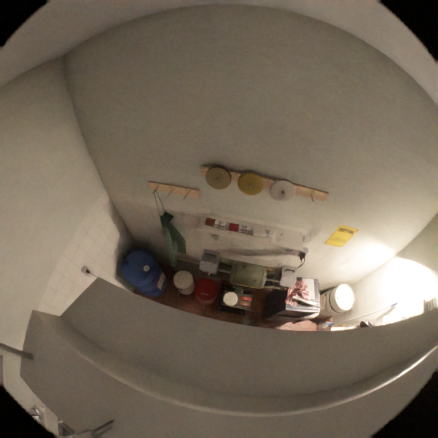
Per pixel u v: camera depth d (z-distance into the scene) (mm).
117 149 1060
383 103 407
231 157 938
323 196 935
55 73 497
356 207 924
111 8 182
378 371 74
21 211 609
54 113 667
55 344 73
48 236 867
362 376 80
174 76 635
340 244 1248
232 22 385
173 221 1578
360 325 937
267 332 164
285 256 1588
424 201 602
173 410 60
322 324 1853
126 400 60
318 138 703
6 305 397
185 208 1388
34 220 728
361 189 814
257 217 1264
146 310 173
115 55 534
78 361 71
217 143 890
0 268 416
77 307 145
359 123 552
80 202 1168
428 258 616
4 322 323
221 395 91
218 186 1031
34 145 606
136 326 151
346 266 1490
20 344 388
